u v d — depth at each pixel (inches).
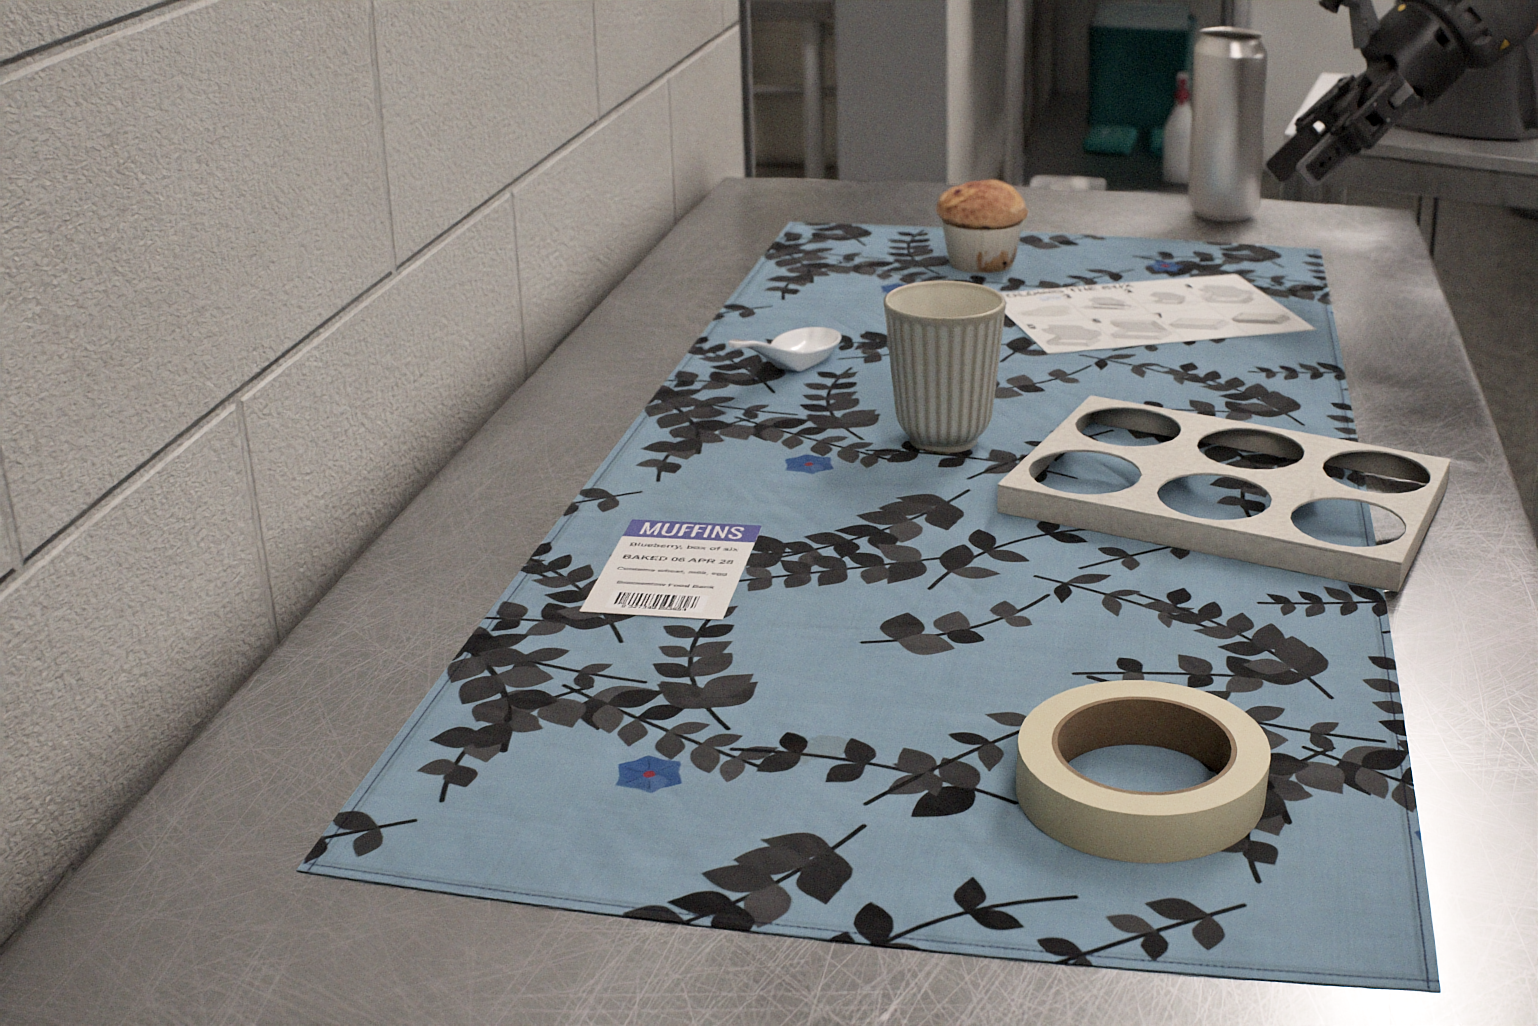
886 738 33.02
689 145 67.57
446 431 46.82
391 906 28.75
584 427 47.02
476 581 39.22
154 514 32.97
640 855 29.91
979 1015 26.07
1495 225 189.27
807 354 49.68
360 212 40.71
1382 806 30.39
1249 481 41.15
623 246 60.55
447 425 46.86
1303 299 55.21
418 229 44.01
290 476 38.39
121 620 32.04
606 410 48.06
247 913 28.56
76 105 29.17
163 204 32.34
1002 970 26.99
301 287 38.18
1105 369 49.84
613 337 53.31
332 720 34.05
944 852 29.77
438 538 41.22
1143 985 26.51
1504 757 31.62
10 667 28.63
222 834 30.61
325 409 39.82
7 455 28.20
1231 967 26.72
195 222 33.56
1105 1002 26.20
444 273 45.86
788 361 49.35
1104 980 26.67
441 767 32.45
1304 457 42.25
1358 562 37.66
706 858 29.80
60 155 28.88
